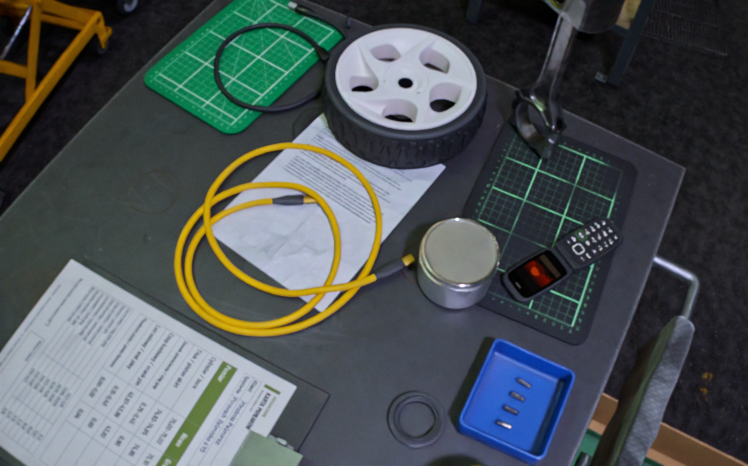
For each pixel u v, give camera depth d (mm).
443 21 2192
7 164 1812
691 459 1446
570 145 849
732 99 2110
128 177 792
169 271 732
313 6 961
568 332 717
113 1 2178
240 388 666
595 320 732
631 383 845
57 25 2111
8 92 1952
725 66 2192
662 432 1414
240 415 652
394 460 644
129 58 2040
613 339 721
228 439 639
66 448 620
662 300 1711
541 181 817
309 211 779
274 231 763
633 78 2119
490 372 692
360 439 652
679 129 2020
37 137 1866
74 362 666
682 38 2243
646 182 833
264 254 748
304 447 645
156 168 801
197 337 691
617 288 753
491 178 814
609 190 817
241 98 858
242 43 909
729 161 1970
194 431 640
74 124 1896
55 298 701
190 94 858
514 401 677
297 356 692
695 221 1846
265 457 625
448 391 682
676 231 1824
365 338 707
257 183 786
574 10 621
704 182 1920
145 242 749
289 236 761
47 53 2042
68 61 1858
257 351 692
